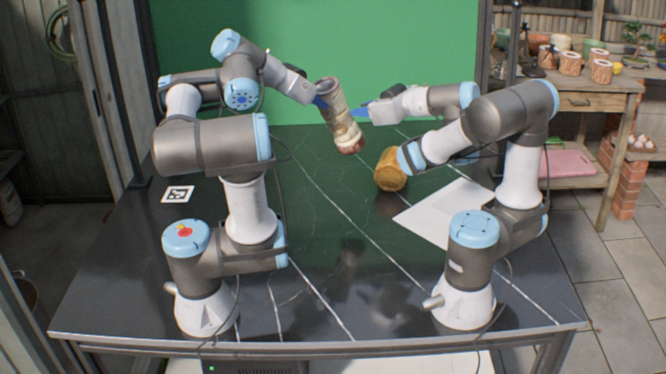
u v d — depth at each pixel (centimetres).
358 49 157.1
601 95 206.7
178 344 92.2
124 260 112.6
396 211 125.6
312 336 92.3
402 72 161.2
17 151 269.8
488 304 90.8
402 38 155.1
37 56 244.6
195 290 88.5
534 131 80.4
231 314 94.4
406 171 95.8
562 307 93.9
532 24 260.1
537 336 94.4
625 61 235.3
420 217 122.9
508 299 97.4
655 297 202.5
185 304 90.7
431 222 120.9
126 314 97.5
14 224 273.7
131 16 185.5
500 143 134.0
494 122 74.0
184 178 143.8
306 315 97.0
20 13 229.5
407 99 102.7
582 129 267.0
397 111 101.8
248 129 71.5
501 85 203.2
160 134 70.3
